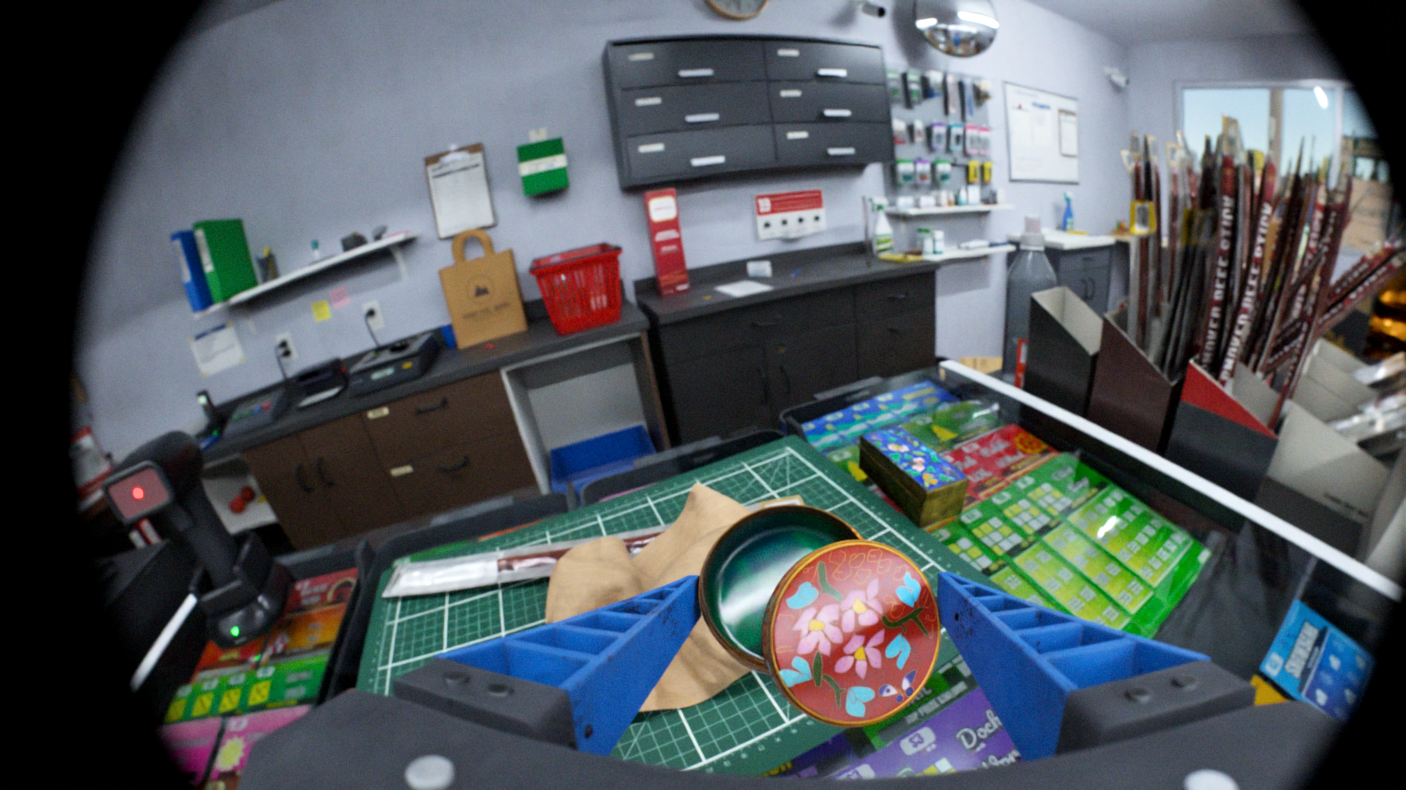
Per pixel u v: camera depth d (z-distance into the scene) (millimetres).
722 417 1792
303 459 1182
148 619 249
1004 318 2819
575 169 1647
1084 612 296
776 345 1774
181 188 964
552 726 61
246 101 988
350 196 1319
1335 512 282
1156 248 506
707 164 1652
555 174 1516
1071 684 59
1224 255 298
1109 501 394
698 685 249
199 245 928
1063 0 1927
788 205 2014
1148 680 53
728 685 254
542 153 1469
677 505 428
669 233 1689
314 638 323
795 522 177
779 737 219
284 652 302
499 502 510
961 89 2118
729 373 1740
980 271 2602
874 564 144
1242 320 301
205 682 245
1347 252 1571
